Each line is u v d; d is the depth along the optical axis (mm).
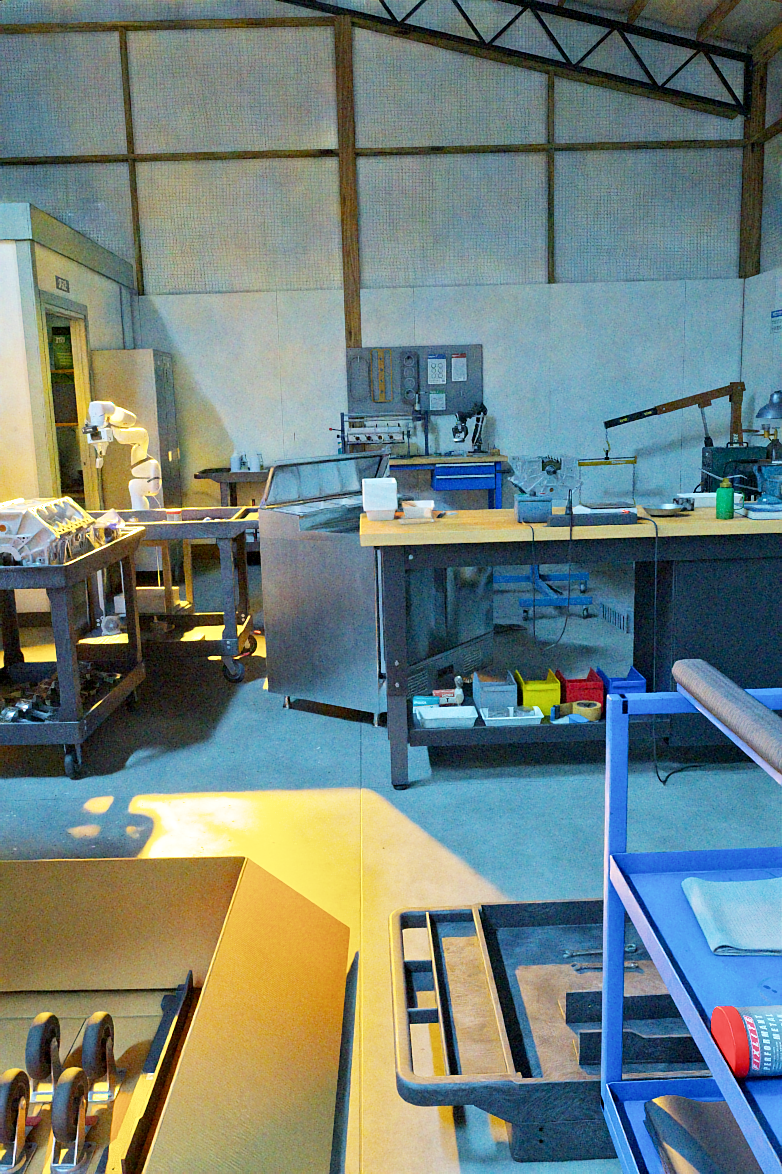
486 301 8740
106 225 8655
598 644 5556
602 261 8806
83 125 8482
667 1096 1604
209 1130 1656
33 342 6095
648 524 3349
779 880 1532
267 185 8626
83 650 4893
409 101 8525
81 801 3541
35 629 6370
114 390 7361
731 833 3128
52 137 8506
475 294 8726
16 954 2391
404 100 8524
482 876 2897
